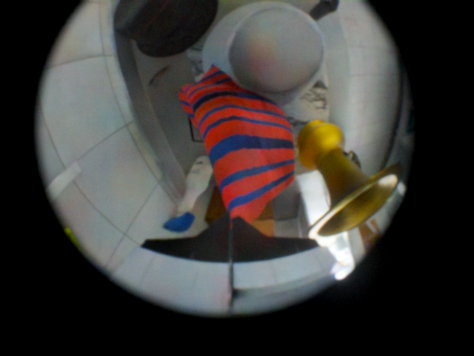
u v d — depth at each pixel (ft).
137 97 1.063
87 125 0.609
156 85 1.125
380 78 2.509
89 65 0.601
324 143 0.792
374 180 0.260
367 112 3.212
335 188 0.518
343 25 2.277
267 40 0.504
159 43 0.805
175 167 1.448
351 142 3.845
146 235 0.824
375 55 2.244
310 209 5.832
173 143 1.379
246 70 0.643
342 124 0.972
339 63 0.766
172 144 1.387
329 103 0.929
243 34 0.557
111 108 0.834
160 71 1.026
